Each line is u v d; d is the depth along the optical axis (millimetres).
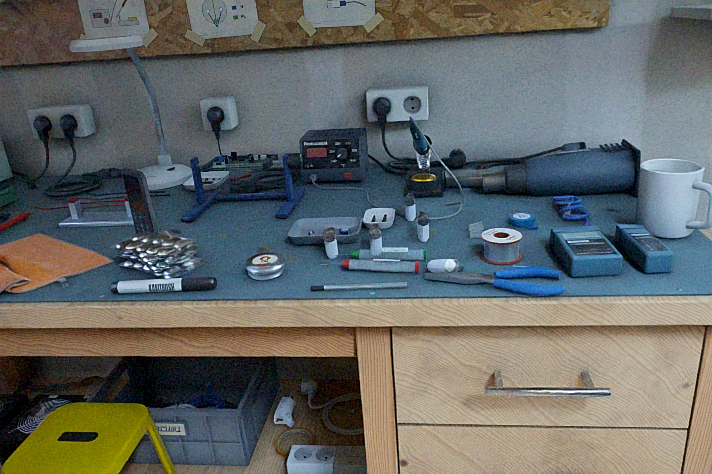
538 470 811
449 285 730
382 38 1210
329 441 1311
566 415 772
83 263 874
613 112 1236
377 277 765
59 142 1399
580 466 801
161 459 1149
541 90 1235
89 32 1269
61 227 1046
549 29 1170
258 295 740
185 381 1515
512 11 1164
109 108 1353
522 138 1277
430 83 1254
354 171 1164
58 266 870
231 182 1248
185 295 755
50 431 1034
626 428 773
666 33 1168
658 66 1192
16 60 1313
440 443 812
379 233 812
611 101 1228
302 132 1325
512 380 761
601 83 1217
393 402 794
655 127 1238
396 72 1253
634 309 671
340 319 718
